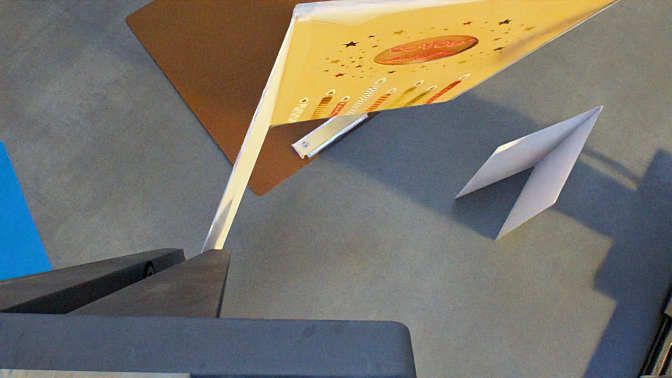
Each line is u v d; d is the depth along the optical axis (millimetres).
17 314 56
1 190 549
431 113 586
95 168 561
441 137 577
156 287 83
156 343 54
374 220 545
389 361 54
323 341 55
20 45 610
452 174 563
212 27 616
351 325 57
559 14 194
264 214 546
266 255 532
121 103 586
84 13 625
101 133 574
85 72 599
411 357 55
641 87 600
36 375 50
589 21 629
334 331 56
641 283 526
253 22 619
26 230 535
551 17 196
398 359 54
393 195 554
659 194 558
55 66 601
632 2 640
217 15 622
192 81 592
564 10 190
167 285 86
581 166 567
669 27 628
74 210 545
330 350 54
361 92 275
